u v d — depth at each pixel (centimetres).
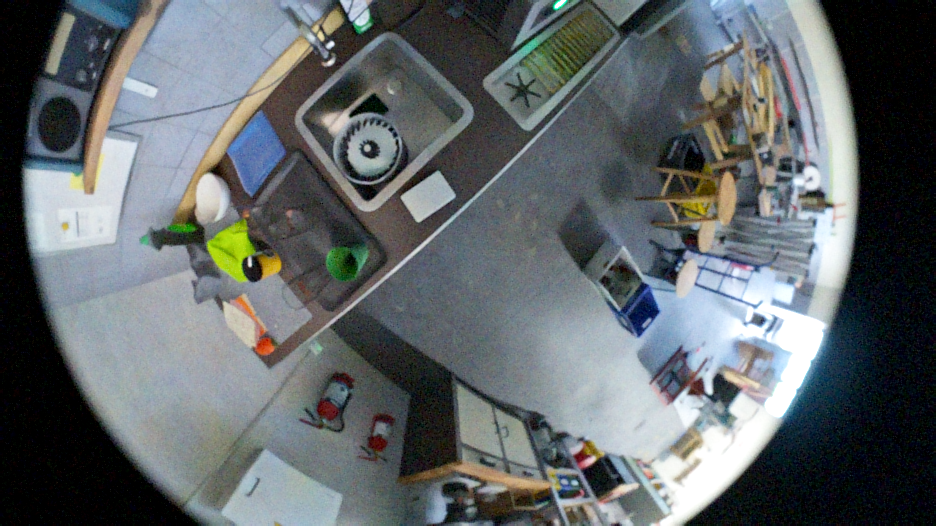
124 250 28.9
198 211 52.4
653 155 151.1
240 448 28.4
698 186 120.2
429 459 71.5
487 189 149.8
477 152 58.2
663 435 131.8
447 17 59.6
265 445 38.9
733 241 90.1
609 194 149.8
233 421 37.7
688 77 154.7
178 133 37.8
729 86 115.4
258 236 57.2
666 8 158.4
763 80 73.1
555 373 144.2
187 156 45.2
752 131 71.8
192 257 49.0
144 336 28.1
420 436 93.2
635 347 144.3
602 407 141.2
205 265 52.7
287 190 57.3
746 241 76.1
